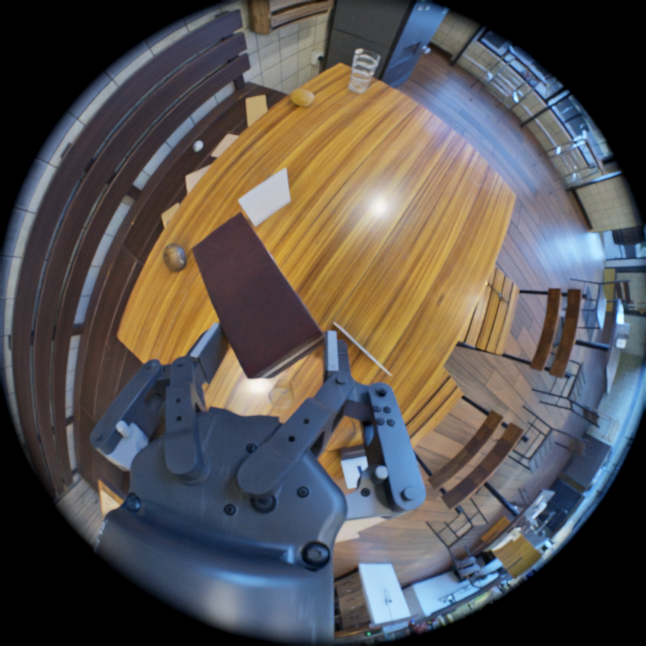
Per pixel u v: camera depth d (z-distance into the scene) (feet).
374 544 4.707
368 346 1.397
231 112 1.931
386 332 1.402
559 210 4.450
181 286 1.232
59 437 1.451
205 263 0.469
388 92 1.235
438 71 3.524
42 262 0.862
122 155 1.205
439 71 3.526
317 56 2.159
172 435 0.182
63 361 1.550
